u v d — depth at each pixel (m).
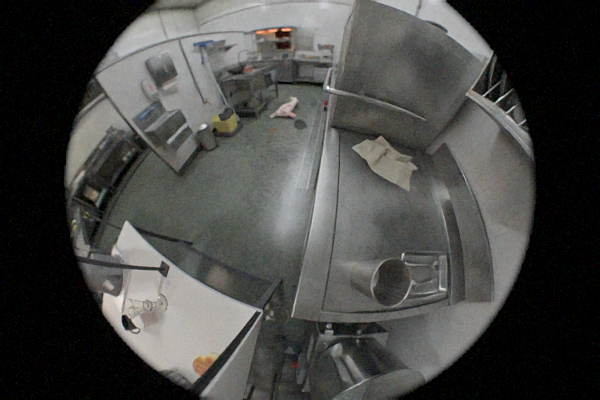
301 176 1.521
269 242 1.119
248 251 1.062
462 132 0.338
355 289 0.279
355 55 0.326
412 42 0.202
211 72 1.379
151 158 1.726
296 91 3.080
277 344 0.616
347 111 0.554
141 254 0.335
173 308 0.252
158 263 0.338
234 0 1.254
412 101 0.397
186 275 0.343
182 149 1.407
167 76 0.733
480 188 0.250
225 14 1.595
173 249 0.968
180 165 1.432
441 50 0.167
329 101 0.860
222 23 1.860
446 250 0.296
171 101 0.991
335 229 0.373
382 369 0.119
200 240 1.067
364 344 0.266
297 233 1.174
